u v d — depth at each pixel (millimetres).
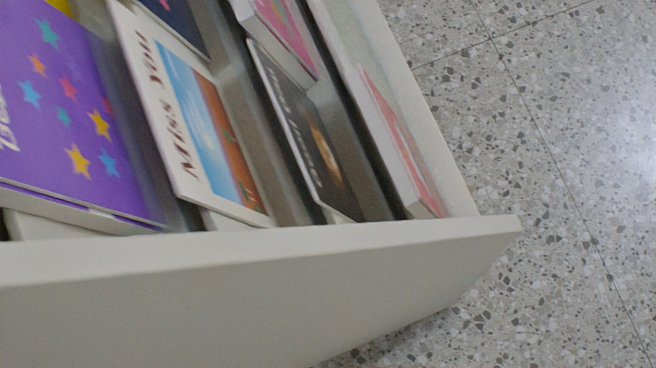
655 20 1356
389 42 887
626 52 1339
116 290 347
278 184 582
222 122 556
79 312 356
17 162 321
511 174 1284
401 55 883
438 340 1217
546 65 1332
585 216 1266
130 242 342
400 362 1209
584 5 1362
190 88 518
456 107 1313
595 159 1290
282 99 575
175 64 509
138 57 444
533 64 1333
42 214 351
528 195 1275
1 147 313
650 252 1250
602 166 1287
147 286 363
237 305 496
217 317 507
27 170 326
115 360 502
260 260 410
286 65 667
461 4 1361
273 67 602
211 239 386
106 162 408
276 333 692
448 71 1329
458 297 1144
